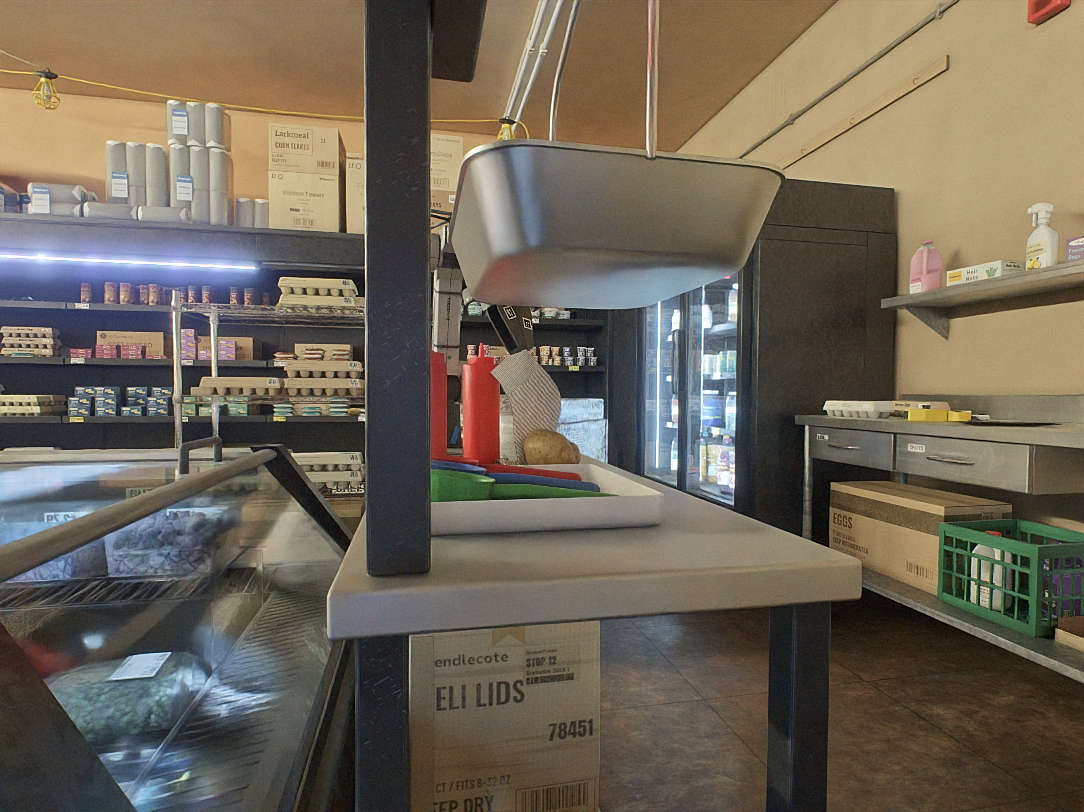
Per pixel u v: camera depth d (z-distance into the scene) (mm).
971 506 2168
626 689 2022
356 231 4037
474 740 869
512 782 883
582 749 905
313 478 2436
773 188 499
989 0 2474
